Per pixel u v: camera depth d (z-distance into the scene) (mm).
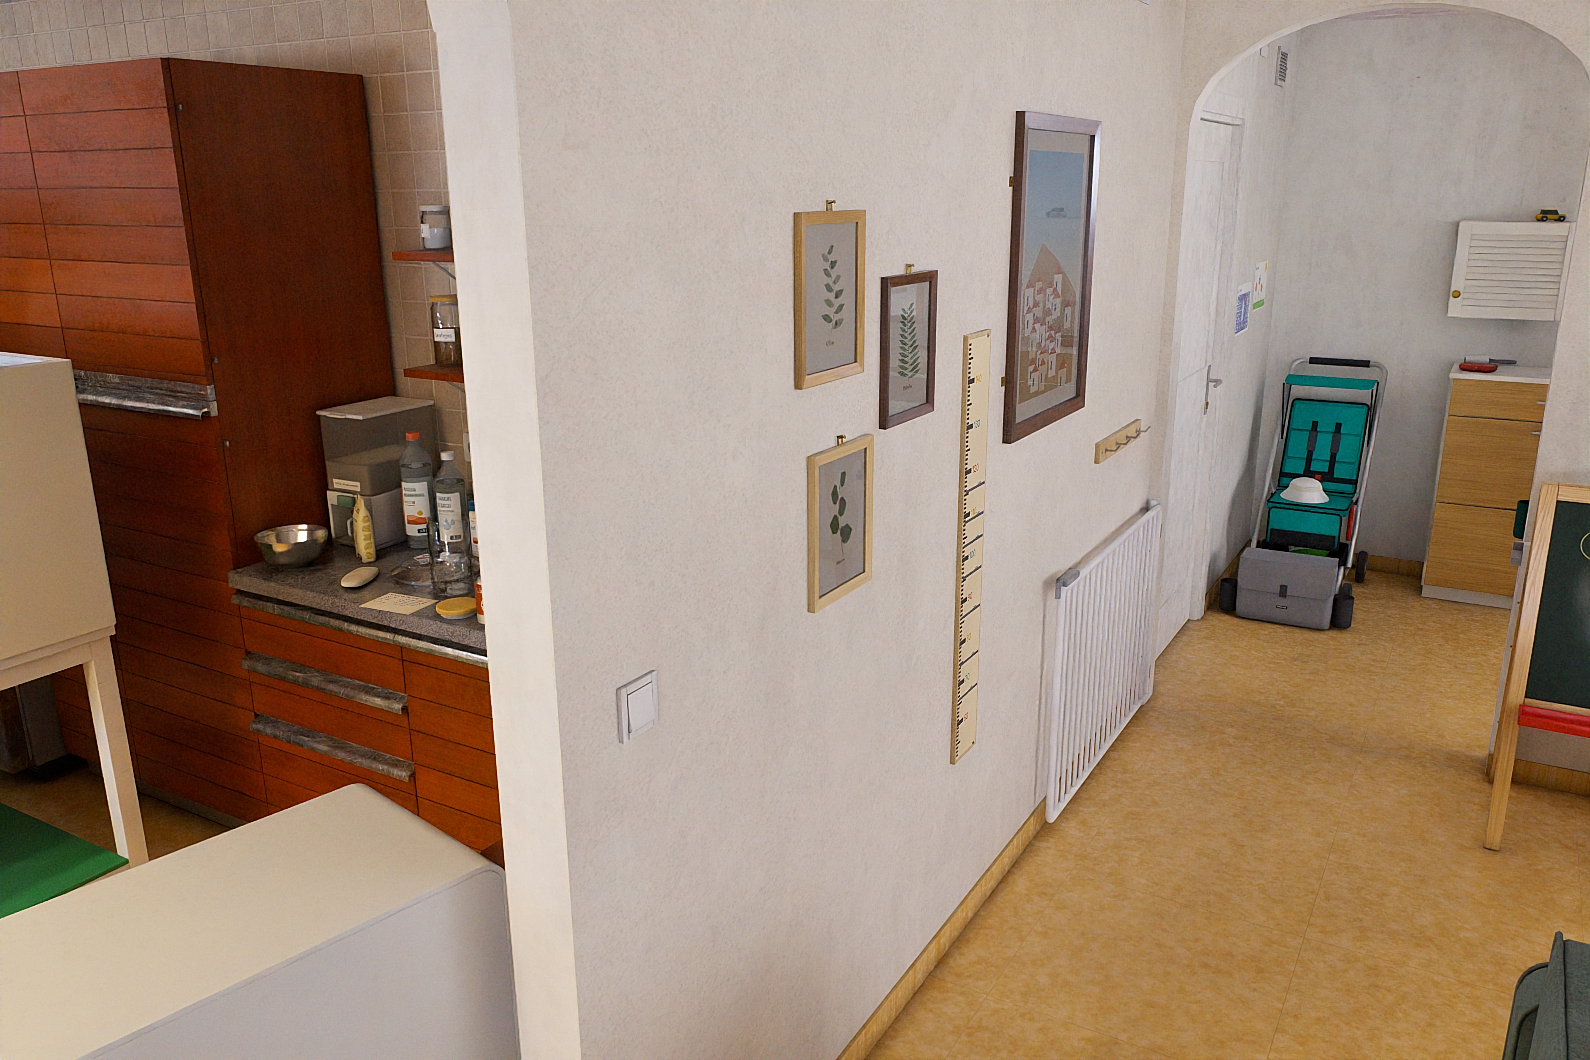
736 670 1945
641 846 1779
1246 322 5263
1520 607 3500
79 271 3154
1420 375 5548
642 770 1755
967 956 2950
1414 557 5749
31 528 2639
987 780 3095
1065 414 3172
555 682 1560
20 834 3074
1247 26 3659
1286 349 5810
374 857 1752
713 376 1776
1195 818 3583
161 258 2967
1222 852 3400
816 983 2368
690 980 1952
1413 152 5348
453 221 1454
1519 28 5048
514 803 1658
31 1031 1395
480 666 2744
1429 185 5348
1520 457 5111
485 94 1383
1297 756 3965
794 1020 2305
